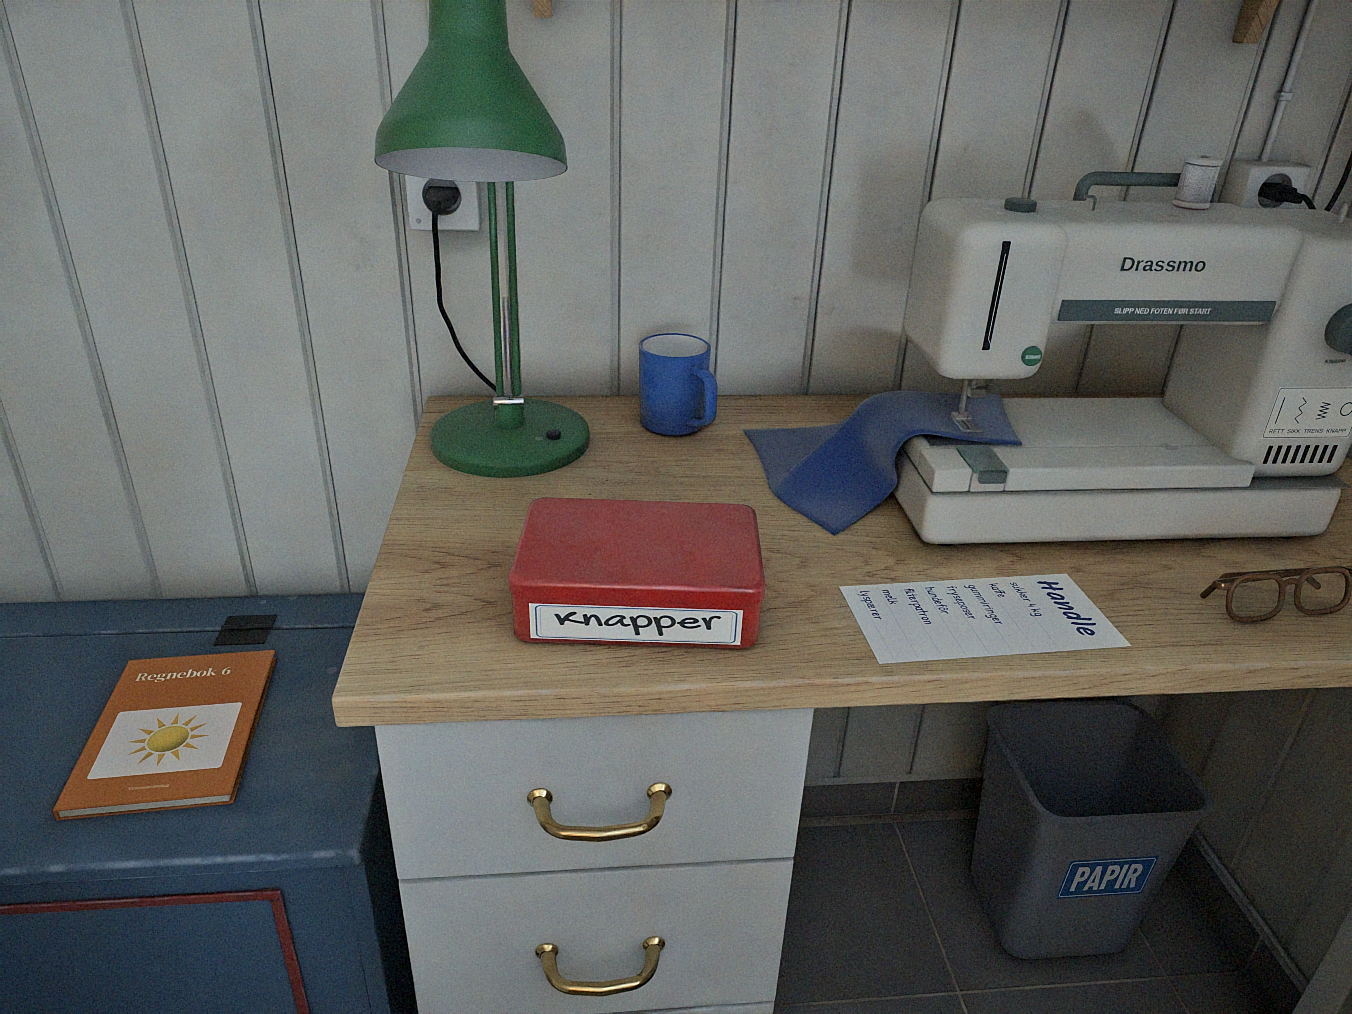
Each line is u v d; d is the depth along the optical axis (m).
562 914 0.847
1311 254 0.793
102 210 1.024
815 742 1.500
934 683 0.733
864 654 0.751
